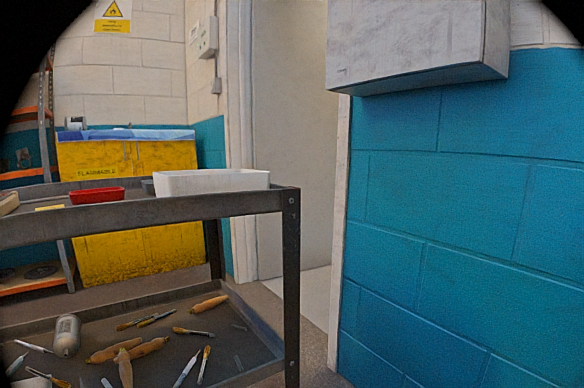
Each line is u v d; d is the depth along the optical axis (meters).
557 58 0.455
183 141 2.033
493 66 0.494
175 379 0.544
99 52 1.870
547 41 0.461
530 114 0.523
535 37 0.475
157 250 2.128
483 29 0.449
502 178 0.594
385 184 0.855
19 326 0.606
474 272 0.682
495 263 0.639
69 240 2.084
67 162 1.634
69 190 0.617
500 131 0.577
